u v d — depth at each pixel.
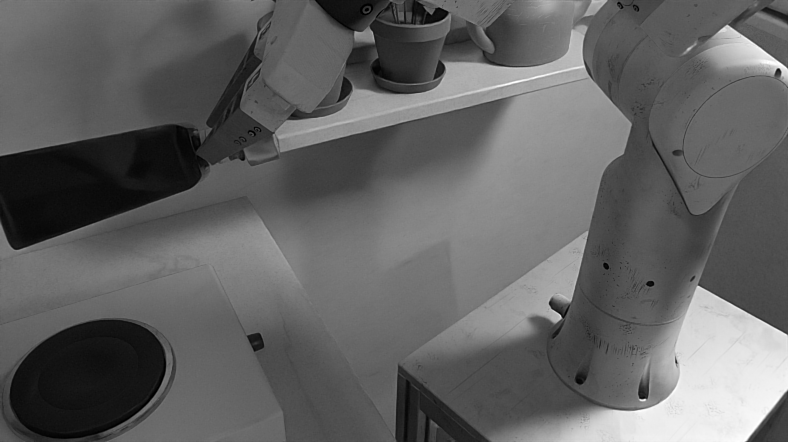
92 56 0.888
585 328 0.800
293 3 0.423
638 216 0.681
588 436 0.782
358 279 1.345
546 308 0.941
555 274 0.995
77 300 0.919
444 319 1.546
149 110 0.962
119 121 0.951
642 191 0.663
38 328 0.793
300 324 0.894
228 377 0.744
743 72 0.564
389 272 1.376
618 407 0.810
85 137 0.941
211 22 0.935
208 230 1.041
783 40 1.286
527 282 0.981
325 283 1.309
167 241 1.019
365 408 0.794
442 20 0.921
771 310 1.472
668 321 0.755
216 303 0.831
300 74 0.388
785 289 1.427
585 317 0.795
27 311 0.901
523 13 0.997
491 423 0.793
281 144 0.877
